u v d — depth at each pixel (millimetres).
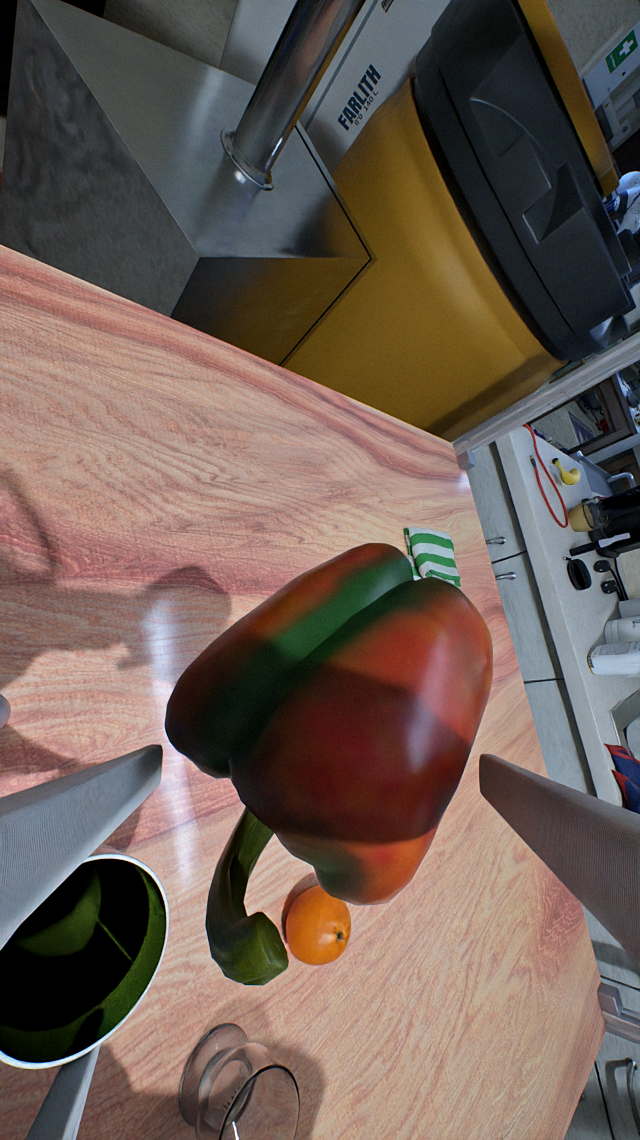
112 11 1229
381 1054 393
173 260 607
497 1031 502
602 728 889
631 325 5529
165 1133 273
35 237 723
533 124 874
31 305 365
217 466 453
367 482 631
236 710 89
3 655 287
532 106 849
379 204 1028
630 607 1203
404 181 984
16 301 357
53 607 315
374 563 113
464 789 586
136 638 349
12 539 309
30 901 55
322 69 614
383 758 76
